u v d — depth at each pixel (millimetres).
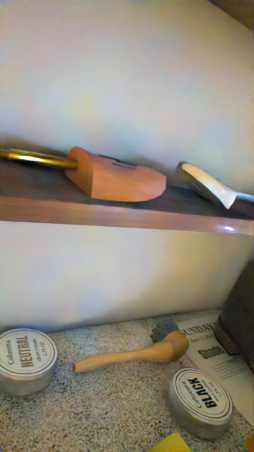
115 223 259
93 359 366
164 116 370
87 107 319
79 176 276
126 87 331
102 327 450
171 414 344
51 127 308
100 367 374
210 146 426
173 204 319
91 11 285
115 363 383
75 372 358
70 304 411
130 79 330
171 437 315
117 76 322
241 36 380
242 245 561
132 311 480
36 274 367
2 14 253
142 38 319
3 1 250
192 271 518
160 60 339
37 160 256
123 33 307
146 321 493
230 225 340
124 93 333
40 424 296
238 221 344
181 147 401
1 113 281
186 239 478
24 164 296
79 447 287
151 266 462
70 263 385
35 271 364
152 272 469
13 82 276
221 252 538
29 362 327
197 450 318
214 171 450
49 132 309
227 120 423
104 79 316
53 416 306
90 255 396
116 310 461
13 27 260
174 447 308
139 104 347
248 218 361
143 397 358
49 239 357
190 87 372
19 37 265
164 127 376
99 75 312
